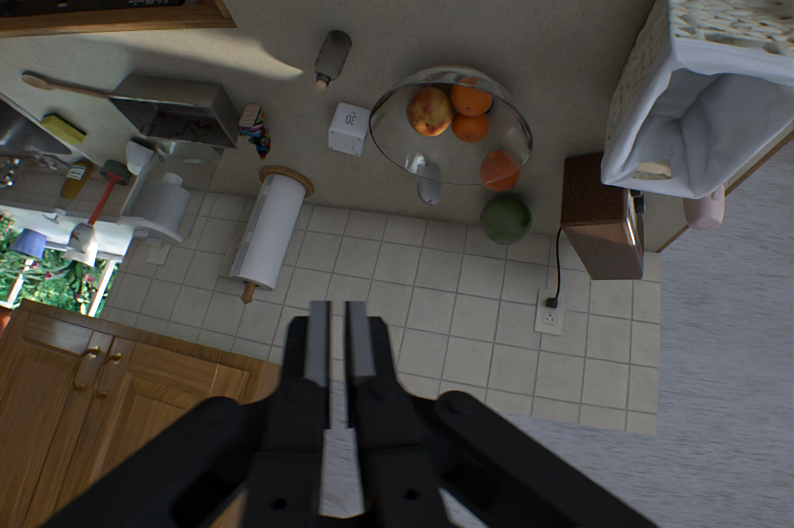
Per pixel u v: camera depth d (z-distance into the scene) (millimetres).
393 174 923
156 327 1075
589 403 907
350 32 560
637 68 455
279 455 75
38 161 1206
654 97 394
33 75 761
